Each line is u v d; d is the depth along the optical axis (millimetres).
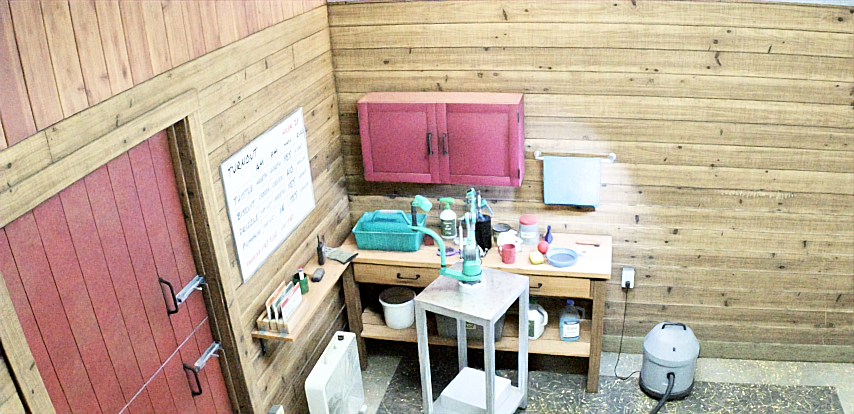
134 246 2562
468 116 3868
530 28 3793
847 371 4046
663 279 4216
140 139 2400
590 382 4143
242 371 3217
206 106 2858
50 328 2115
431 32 3945
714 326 4260
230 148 3073
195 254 2959
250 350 3317
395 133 4023
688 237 4060
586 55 3776
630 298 4329
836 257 3854
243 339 3208
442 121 3912
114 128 2285
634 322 4395
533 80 3915
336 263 3925
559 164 3985
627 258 4221
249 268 3263
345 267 3910
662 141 3864
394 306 4368
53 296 2130
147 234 2644
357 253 3981
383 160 4115
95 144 2163
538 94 3943
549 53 3826
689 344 3885
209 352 3111
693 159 3858
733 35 3514
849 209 3716
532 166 4131
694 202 3962
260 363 3421
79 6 2056
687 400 4015
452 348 4729
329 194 4234
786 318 4104
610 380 4272
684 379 3938
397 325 4453
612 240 4197
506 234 4056
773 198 3821
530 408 4097
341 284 4490
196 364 3003
